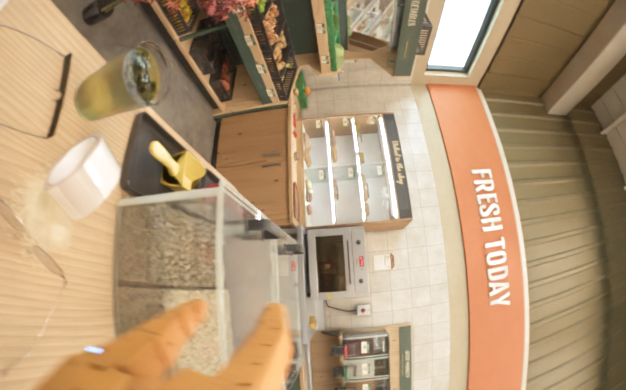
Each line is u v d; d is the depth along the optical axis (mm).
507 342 2137
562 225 2474
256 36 1655
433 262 2531
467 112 2931
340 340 2143
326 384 2267
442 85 3073
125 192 356
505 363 2065
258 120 2455
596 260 2234
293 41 2416
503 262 2380
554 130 2812
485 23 2071
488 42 2255
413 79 3041
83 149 238
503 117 2968
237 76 2611
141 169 396
